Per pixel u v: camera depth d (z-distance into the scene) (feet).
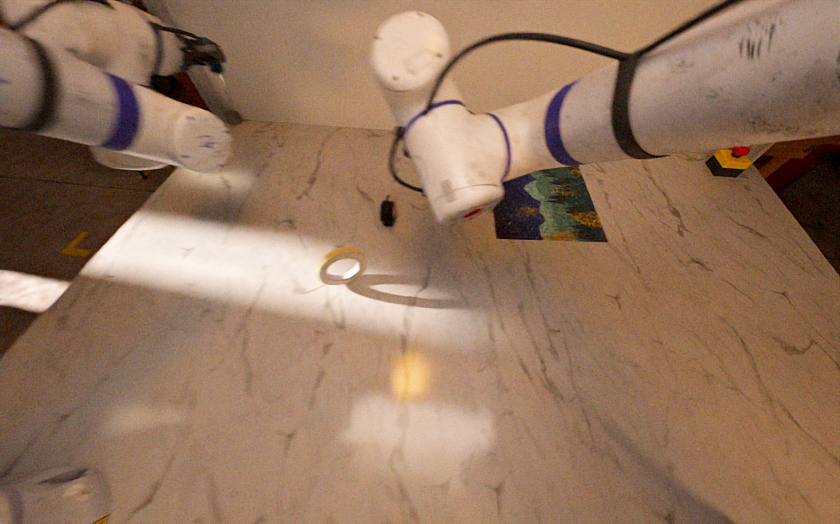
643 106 0.802
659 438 1.716
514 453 1.679
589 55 2.613
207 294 2.270
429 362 1.969
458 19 2.525
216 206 2.804
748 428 1.741
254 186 2.958
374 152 3.257
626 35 2.463
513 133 1.241
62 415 1.805
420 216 2.713
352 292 2.272
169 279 2.349
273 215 2.733
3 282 5.526
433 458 1.668
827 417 1.770
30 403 1.844
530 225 2.638
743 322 2.113
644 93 0.792
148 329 2.114
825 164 7.284
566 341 2.043
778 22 0.559
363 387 1.884
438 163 1.200
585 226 2.627
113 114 1.170
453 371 1.935
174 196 2.885
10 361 1.992
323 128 3.527
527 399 1.837
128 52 1.481
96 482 1.565
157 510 1.549
